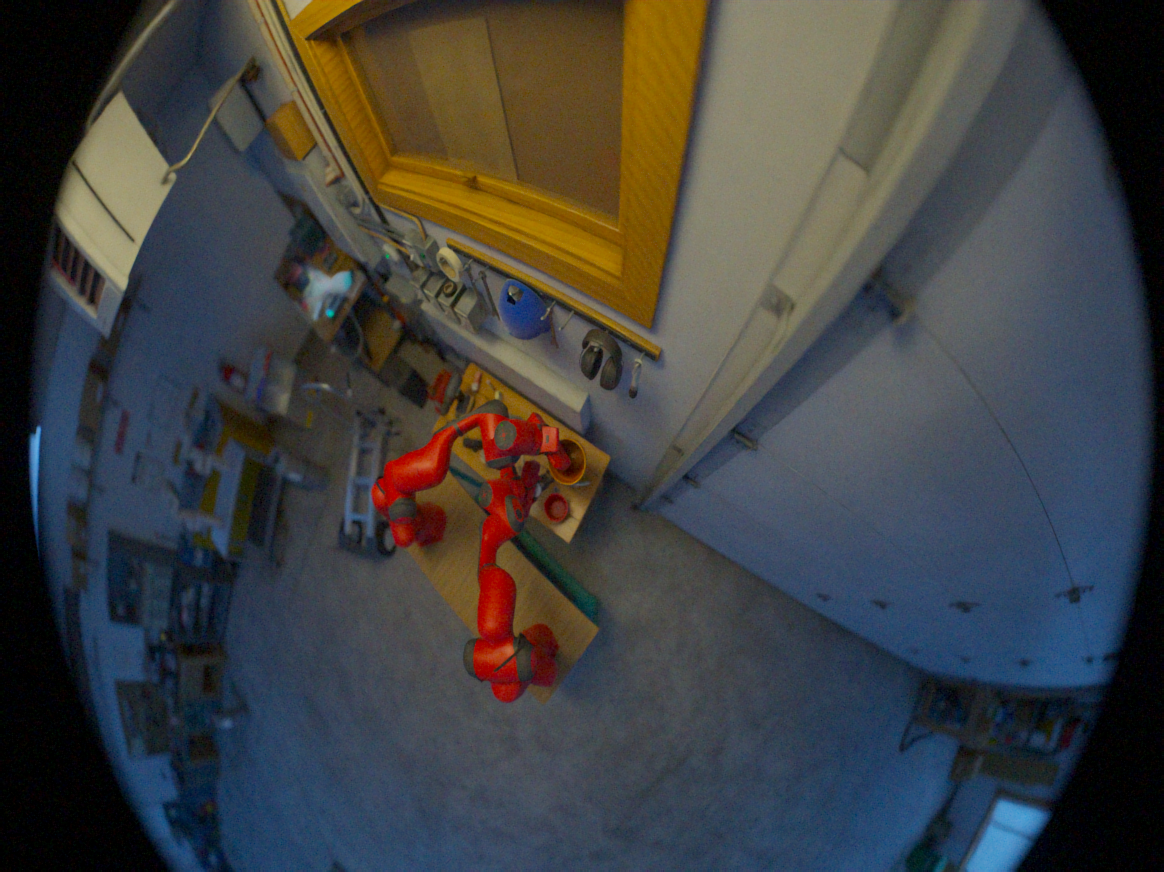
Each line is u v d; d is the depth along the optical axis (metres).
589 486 1.537
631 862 1.498
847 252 0.272
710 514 1.554
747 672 1.976
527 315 0.915
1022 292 0.117
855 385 0.429
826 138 0.251
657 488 1.661
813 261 0.388
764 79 0.246
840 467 0.611
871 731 1.619
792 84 0.230
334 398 2.728
